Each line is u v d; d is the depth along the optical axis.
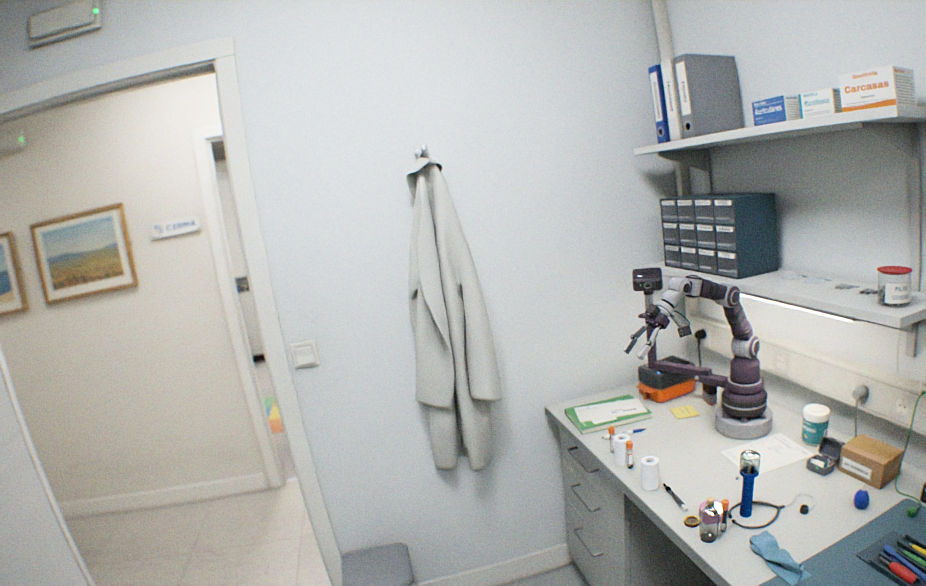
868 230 1.041
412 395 1.687
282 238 1.510
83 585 1.484
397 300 1.623
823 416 1.149
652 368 1.618
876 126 0.826
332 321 1.587
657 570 1.403
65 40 1.238
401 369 1.664
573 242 1.725
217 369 2.694
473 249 1.651
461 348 1.548
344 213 1.541
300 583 2.009
